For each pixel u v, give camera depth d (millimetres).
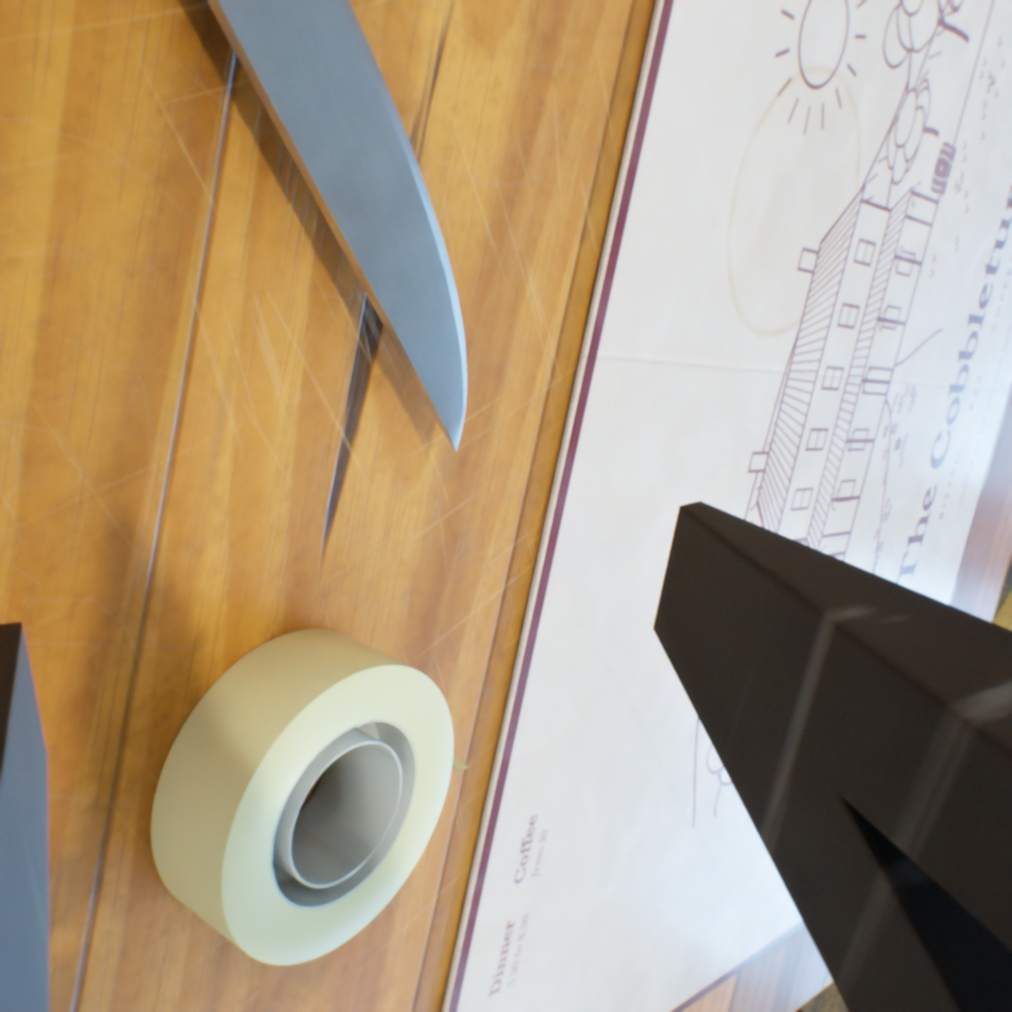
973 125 399
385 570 242
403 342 213
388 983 282
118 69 172
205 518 205
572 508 283
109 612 195
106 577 193
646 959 381
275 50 178
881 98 345
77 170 171
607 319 274
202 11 179
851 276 362
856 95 334
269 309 203
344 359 219
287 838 213
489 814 291
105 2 168
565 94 245
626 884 357
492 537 266
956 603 531
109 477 188
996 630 64
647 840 360
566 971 342
